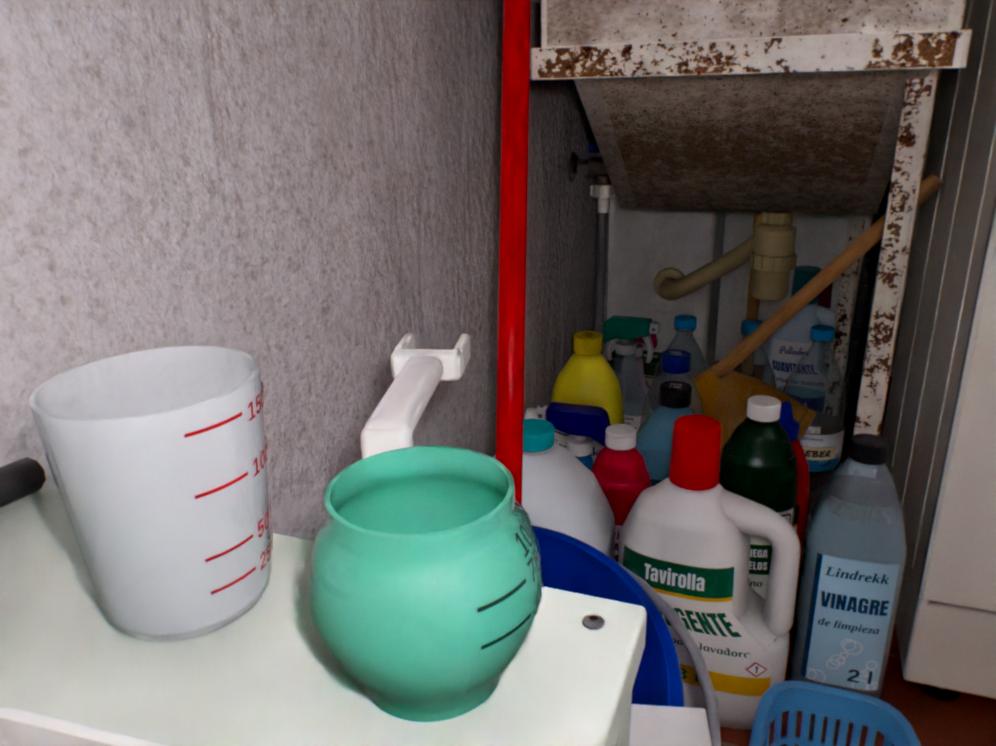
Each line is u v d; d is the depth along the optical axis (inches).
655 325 51.14
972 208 29.21
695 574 30.37
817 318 56.16
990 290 26.72
